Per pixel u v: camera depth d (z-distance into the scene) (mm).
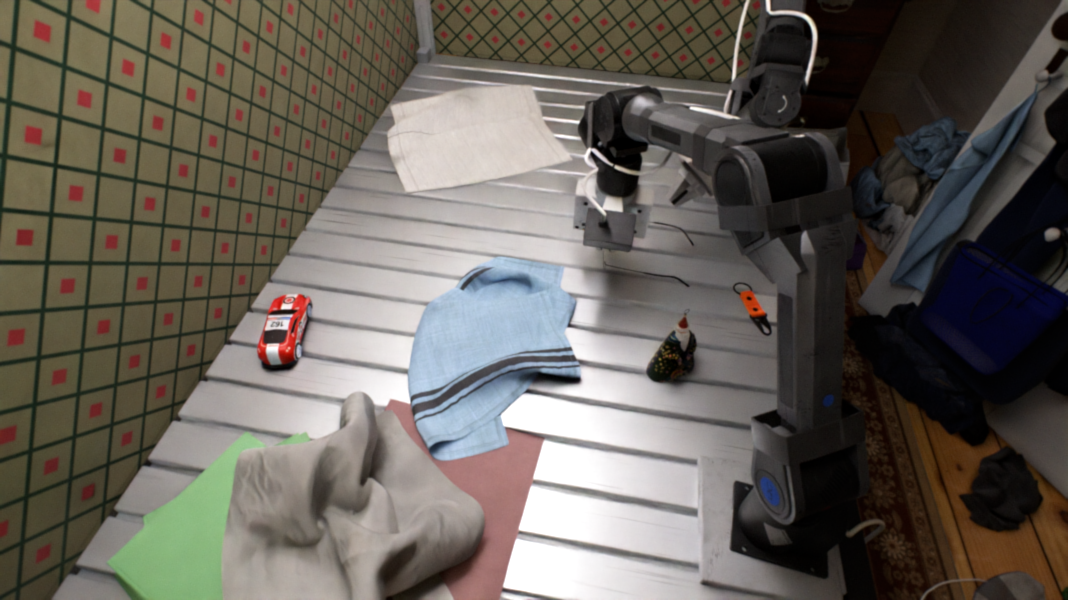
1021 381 1247
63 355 552
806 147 462
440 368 761
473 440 701
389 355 787
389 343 801
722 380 768
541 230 967
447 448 693
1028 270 1277
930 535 1337
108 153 569
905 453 1476
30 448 532
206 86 689
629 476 675
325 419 719
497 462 684
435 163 1084
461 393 726
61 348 549
